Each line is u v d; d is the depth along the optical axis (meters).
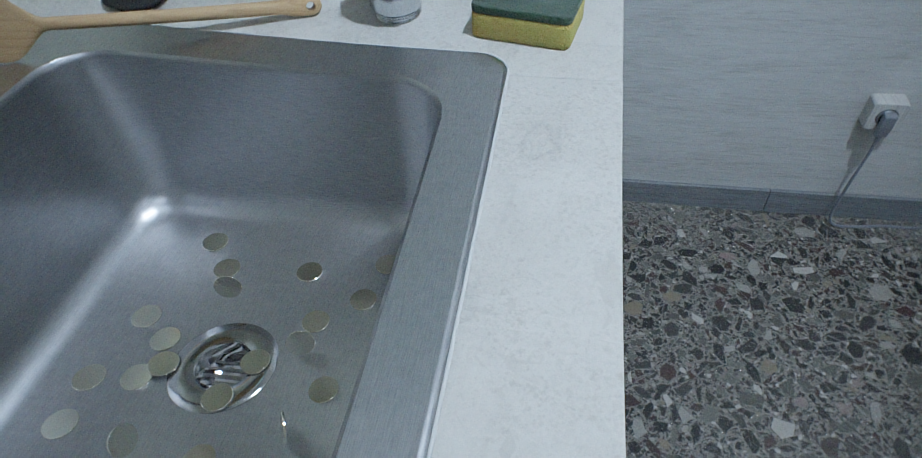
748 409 1.344
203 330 0.602
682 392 1.369
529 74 0.578
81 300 0.613
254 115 0.624
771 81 1.470
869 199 1.655
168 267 0.652
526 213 0.458
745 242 1.652
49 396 0.558
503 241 0.440
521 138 0.516
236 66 0.592
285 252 0.662
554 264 0.425
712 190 1.696
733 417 1.332
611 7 0.652
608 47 0.603
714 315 1.501
